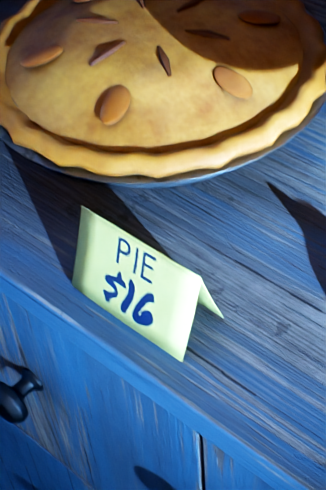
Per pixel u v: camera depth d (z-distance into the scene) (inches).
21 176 20.26
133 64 19.41
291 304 17.12
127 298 16.74
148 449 20.00
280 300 17.21
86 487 25.92
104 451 22.46
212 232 18.63
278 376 15.95
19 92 20.00
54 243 18.67
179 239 18.54
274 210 18.99
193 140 18.50
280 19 20.94
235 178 19.79
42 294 17.67
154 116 18.71
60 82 19.62
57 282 17.88
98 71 19.40
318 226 18.57
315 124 20.97
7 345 22.57
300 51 20.58
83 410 21.56
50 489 29.32
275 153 20.32
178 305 15.87
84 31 20.46
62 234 18.85
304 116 19.09
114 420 20.40
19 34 21.80
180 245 18.42
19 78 20.30
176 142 18.47
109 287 16.99
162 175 18.02
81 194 19.71
